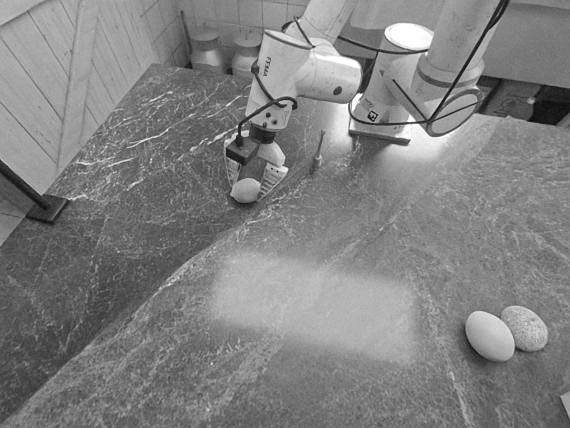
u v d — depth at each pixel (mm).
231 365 482
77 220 623
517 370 490
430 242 618
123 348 491
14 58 940
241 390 463
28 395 451
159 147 746
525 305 550
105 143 748
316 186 692
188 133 777
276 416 446
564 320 537
